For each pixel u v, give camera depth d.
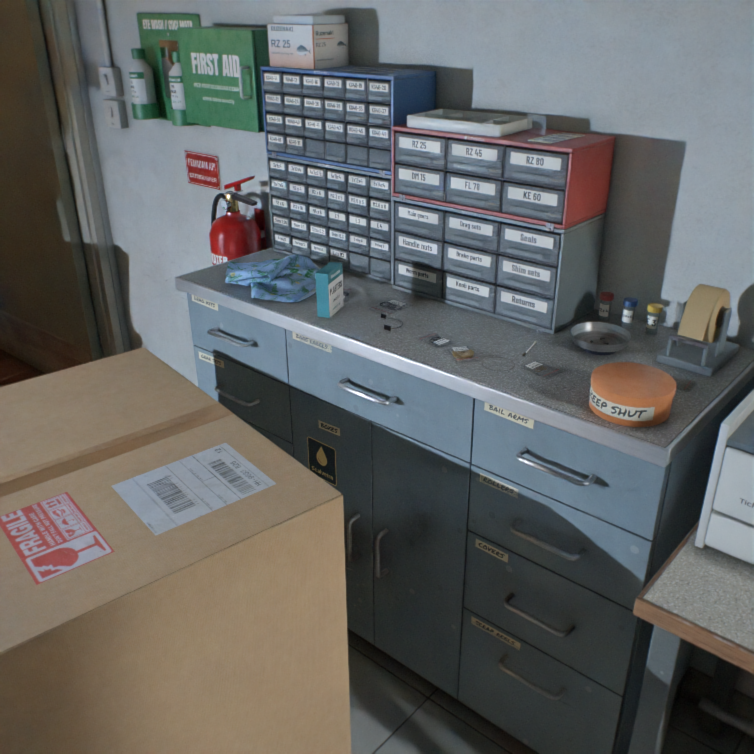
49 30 2.522
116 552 1.132
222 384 1.885
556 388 1.301
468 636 1.604
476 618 1.568
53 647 1.004
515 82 1.577
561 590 1.387
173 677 1.157
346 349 1.510
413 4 1.672
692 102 1.366
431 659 1.716
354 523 1.732
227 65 1.960
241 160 2.222
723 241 1.413
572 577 1.360
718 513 1.113
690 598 1.063
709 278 1.453
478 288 1.587
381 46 1.764
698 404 1.248
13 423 1.476
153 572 1.092
